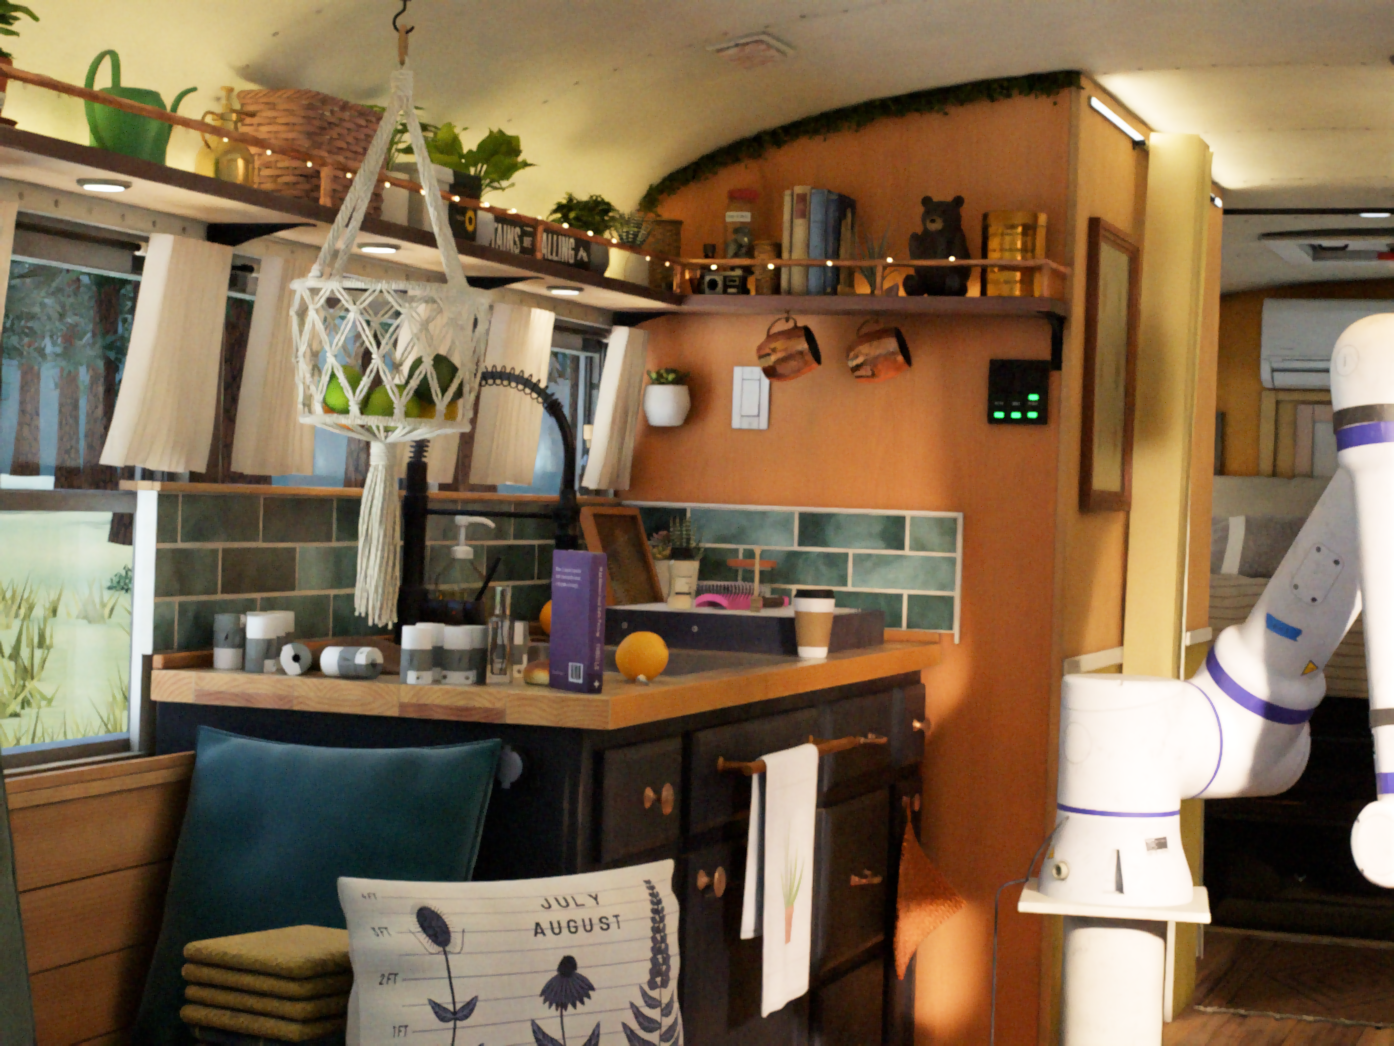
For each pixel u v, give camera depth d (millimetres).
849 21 4154
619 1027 2962
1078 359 4782
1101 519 5044
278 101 3502
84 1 3150
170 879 3267
